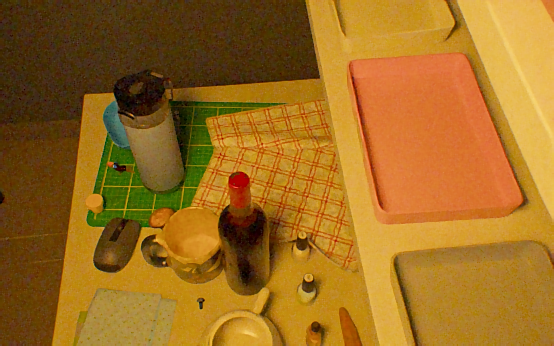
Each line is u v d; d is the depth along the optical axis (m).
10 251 1.855
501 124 0.698
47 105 1.986
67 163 2.051
